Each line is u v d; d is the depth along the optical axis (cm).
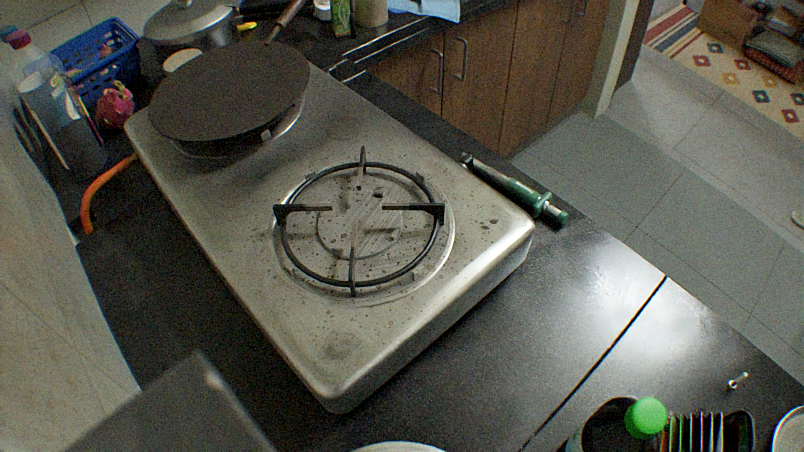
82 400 32.1
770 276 159.4
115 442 13.5
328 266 53.3
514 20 134.7
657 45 259.6
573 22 160.0
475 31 125.5
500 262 54.4
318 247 54.9
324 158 63.8
